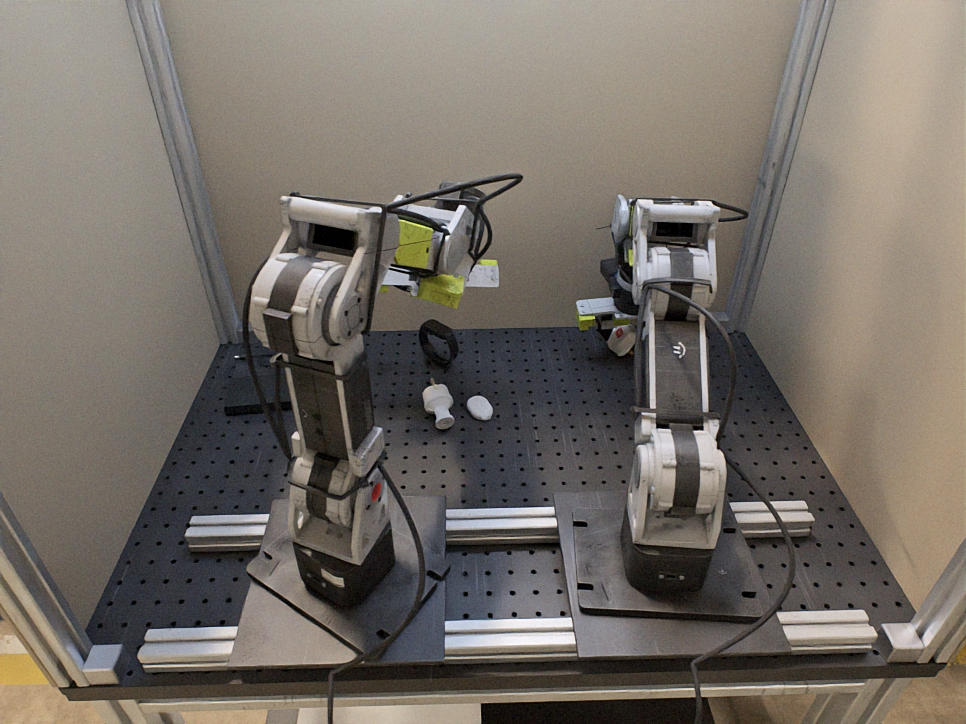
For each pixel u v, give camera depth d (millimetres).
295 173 989
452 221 693
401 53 896
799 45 876
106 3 782
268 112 937
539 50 898
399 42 889
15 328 610
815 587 744
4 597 576
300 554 673
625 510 717
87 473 721
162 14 861
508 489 863
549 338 1131
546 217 1039
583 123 956
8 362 600
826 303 881
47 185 662
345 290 515
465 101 935
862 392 806
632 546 674
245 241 1050
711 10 875
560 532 763
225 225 1034
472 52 898
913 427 716
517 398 1007
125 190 817
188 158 941
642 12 874
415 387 1031
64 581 676
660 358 689
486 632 677
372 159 979
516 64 908
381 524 678
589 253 1076
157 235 901
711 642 655
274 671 673
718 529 646
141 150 860
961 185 640
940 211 668
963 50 634
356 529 632
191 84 913
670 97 938
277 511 792
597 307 1012
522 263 1084
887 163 749
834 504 838
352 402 579
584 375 1050
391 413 983
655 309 701
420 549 599
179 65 899
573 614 681
